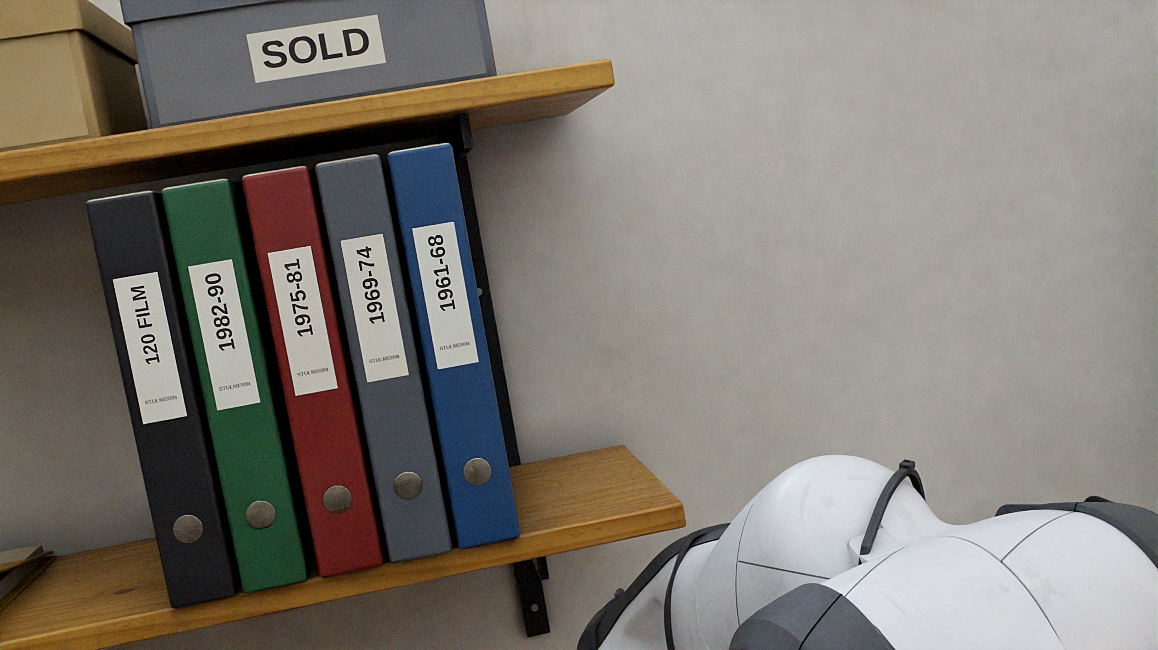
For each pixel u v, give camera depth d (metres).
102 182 1.043
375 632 1.218
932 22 1.251
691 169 1.226
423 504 0.931
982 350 1.291
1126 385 1.319
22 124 0.900
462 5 0.937
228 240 0.893
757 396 1.257
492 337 1.198
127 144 0.886
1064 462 1.316
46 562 1.121
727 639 0.593
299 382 0.909
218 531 0.910
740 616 0.578
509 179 1.199
